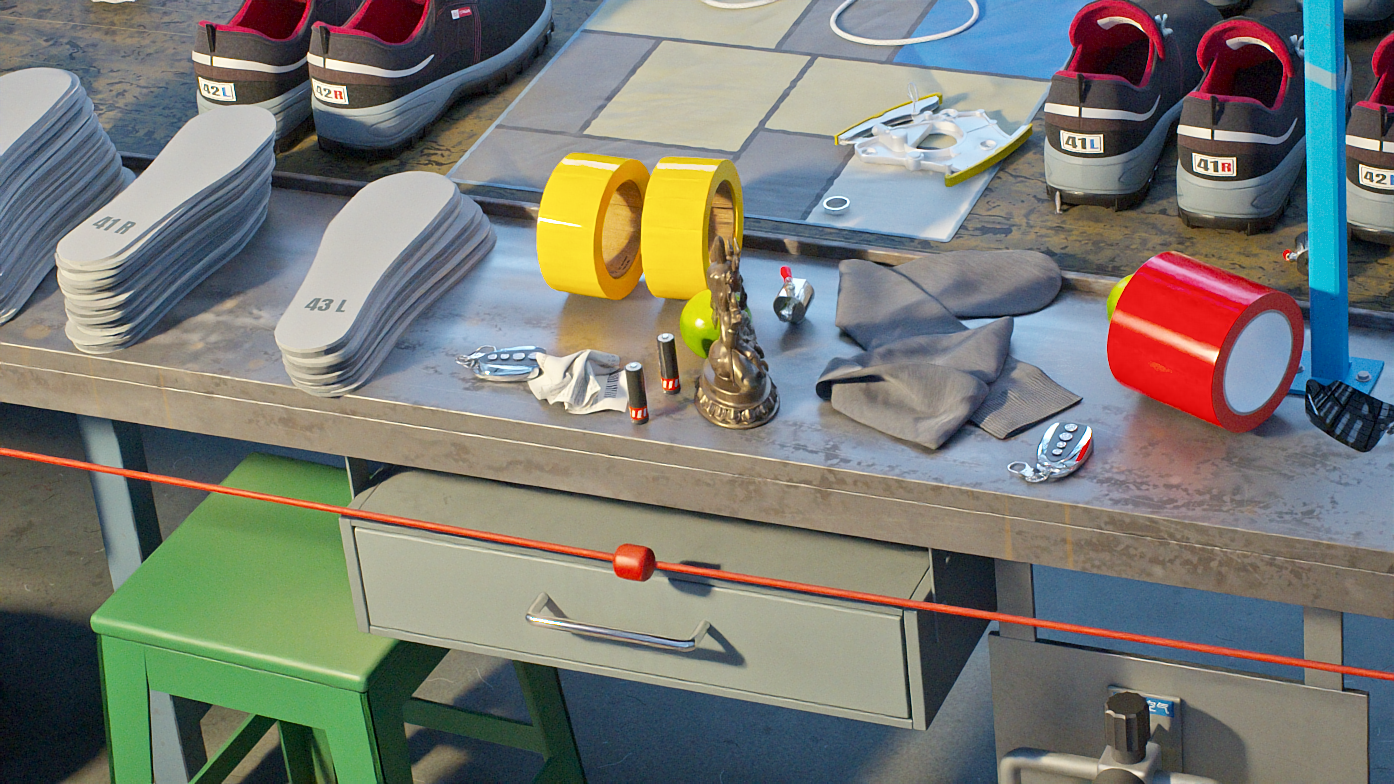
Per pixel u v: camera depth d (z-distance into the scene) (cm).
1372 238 315.5
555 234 316.4
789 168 337.4
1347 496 288.3
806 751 391.8
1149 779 310.7
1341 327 297.9
